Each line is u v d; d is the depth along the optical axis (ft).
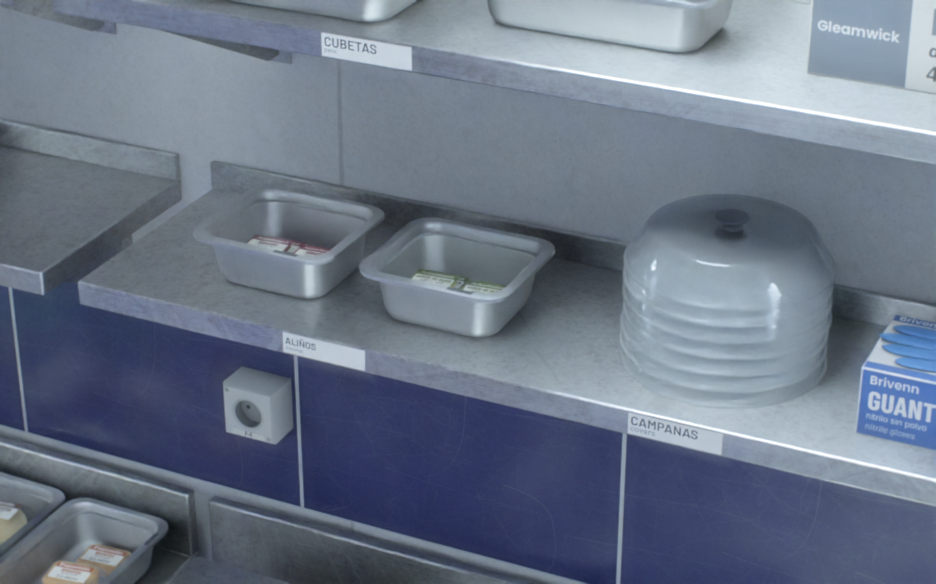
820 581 7.905
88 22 8.189
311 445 8.759
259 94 8.119
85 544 9.220
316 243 7.815
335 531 8.776
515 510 8.419
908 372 6.476
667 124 7.382
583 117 7.522
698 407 6.773
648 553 8.212
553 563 8.447
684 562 8.153
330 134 8.049
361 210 7.690
